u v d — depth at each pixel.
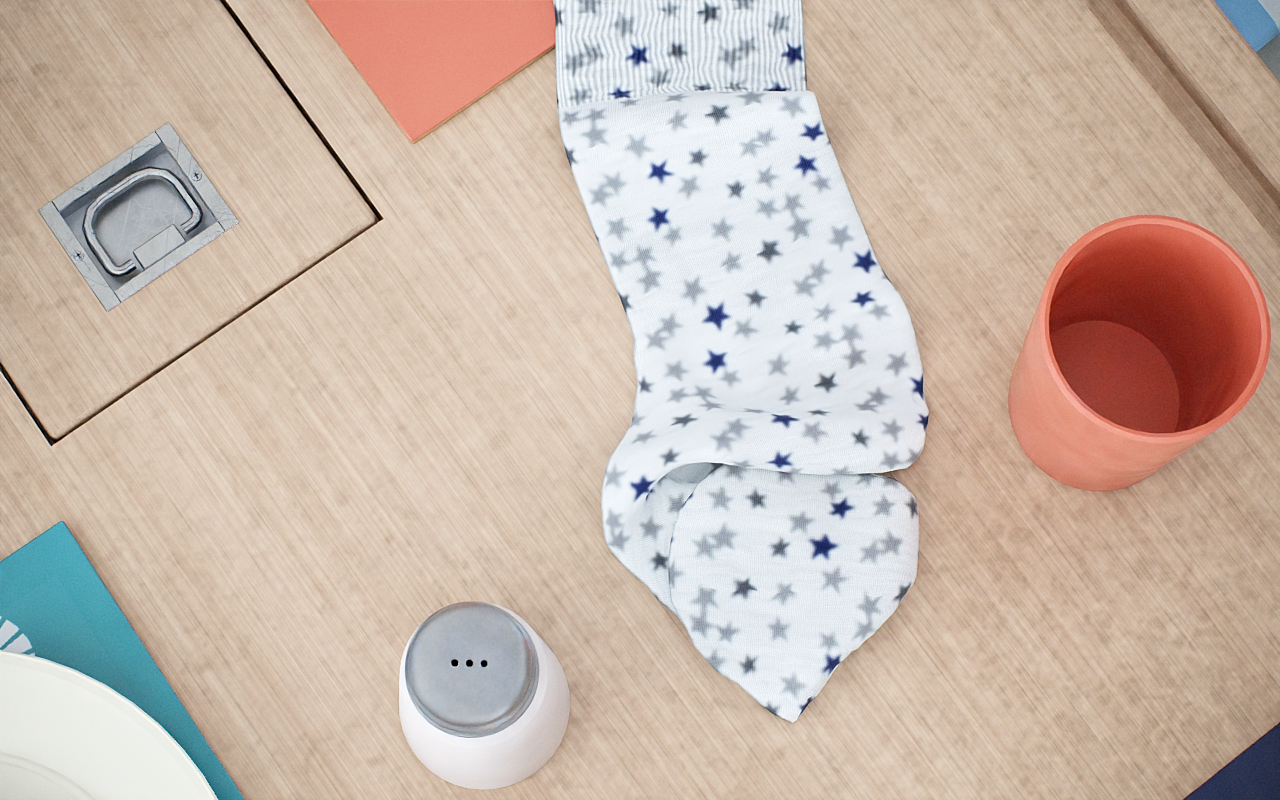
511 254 0.935
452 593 0.908
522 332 0.929
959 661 0.904
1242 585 0.911
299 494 0.915
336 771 0.894
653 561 0.908
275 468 0.917
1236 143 0.955
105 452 0.918
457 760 0.838
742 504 0.902
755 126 0.925
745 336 0.925
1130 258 0.861
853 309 0.921
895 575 0.893
